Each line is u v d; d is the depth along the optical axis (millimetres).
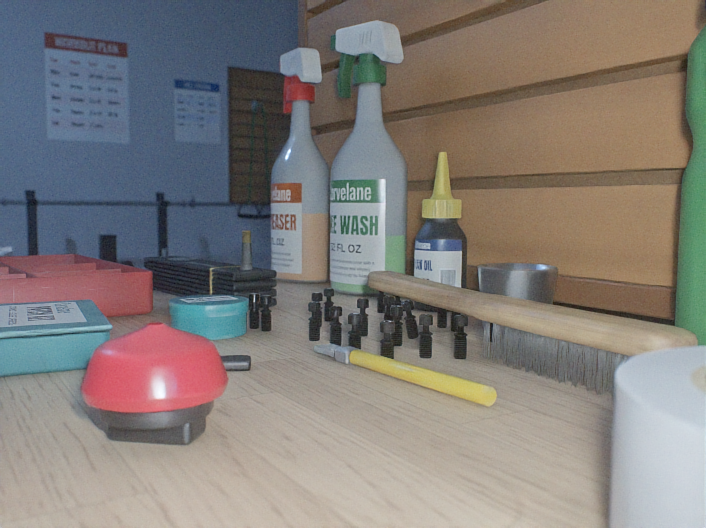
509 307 371
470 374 361
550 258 562
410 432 267
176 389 234
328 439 258
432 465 233
